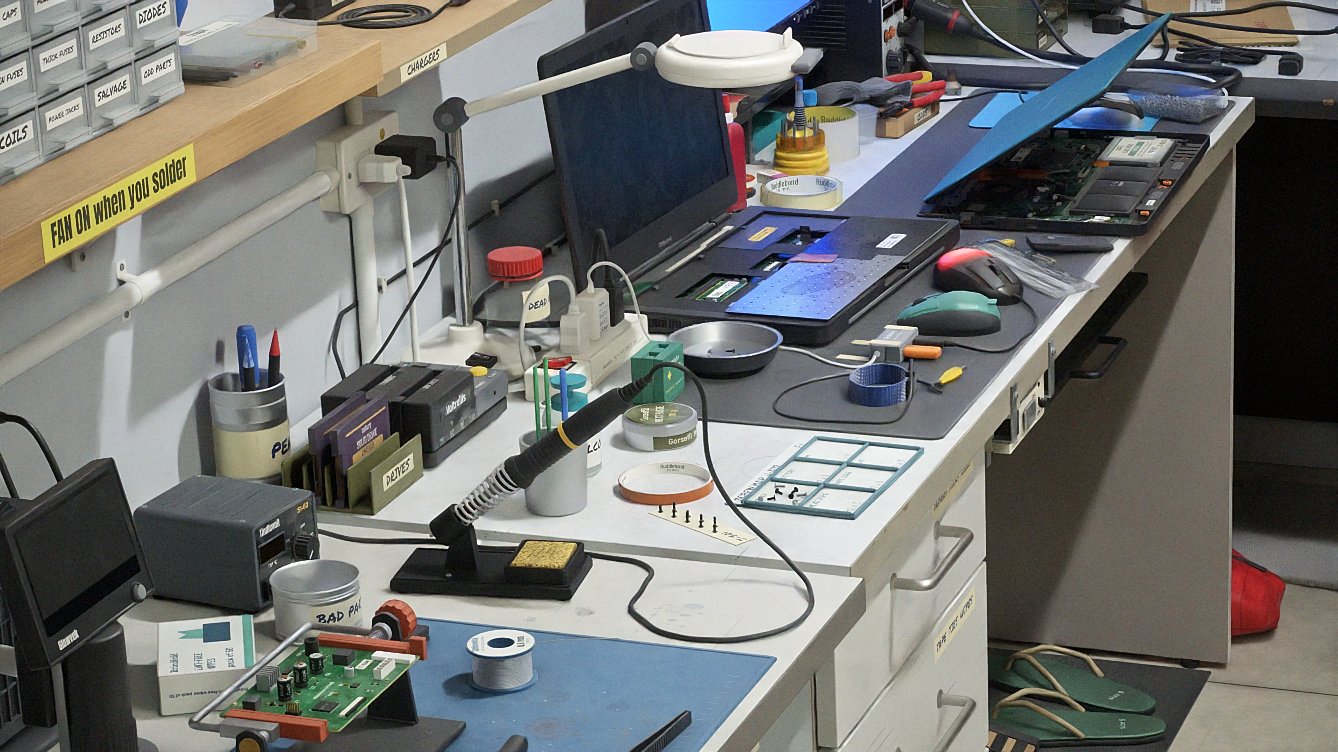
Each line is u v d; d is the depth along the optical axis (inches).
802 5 161.39
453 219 125.73
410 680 97.28
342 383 120.46
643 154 137.87
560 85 124.35
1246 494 193.83
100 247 110.46
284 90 102.13
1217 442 167.88
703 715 98.11
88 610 83.61
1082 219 142.36
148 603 108.28
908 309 130.73
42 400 107.84
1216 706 167.68
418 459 117.70
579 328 126.05
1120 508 170.81
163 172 95.64
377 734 96.96
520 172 141.76
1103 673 171.62
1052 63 166.78
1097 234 142.07
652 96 138.74
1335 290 192.60
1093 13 175.87
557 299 137.06
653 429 119.31
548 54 131.06
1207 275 165.38
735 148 146.99
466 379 120.59
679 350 124.59
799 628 104.15
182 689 99.74
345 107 125.64
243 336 116.56
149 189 94.98
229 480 109.69
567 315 126.27
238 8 117.91
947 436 119.85
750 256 138.77
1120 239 141.66
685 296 135.03
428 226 133.74
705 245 140.02
